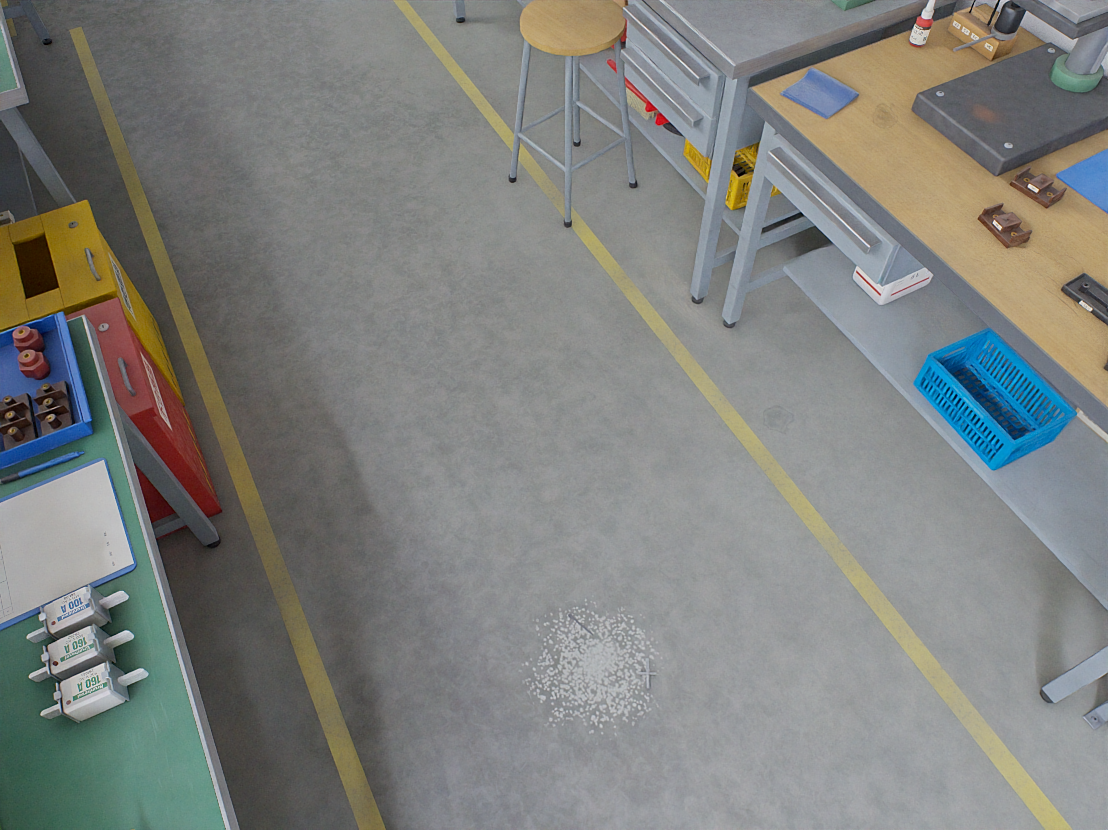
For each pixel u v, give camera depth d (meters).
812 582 2.077
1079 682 1.778
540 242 2.763
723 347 2.502
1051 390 1.998
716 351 2.494
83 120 3.163
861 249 1.770
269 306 2.619
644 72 2.217
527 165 2.982
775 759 1.845
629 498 2.218
